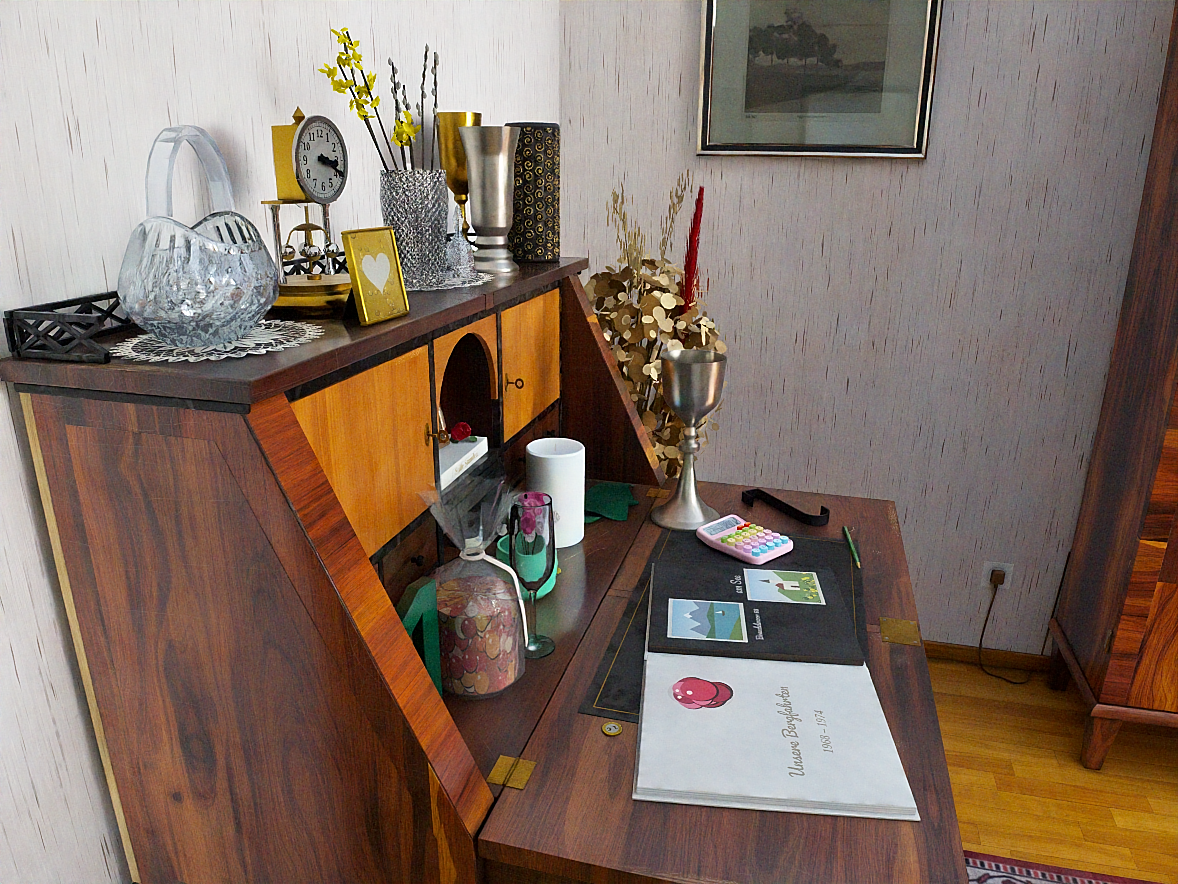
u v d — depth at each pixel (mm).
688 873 746
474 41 1733
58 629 859
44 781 854
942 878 738
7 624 798
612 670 1057
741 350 2394
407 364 1016
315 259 998
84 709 901
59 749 871
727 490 1661
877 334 2278
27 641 823
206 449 724
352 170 1333
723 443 2495
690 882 737
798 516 1517
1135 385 1921
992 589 2406
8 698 805
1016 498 2308
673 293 1993
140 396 721
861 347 2300
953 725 2196
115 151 873
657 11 2176
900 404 2318
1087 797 1924
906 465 2365
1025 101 2008
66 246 826
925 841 781
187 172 981
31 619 825
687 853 769
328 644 756
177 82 948
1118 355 2047
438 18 1565
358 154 1345
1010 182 2073
